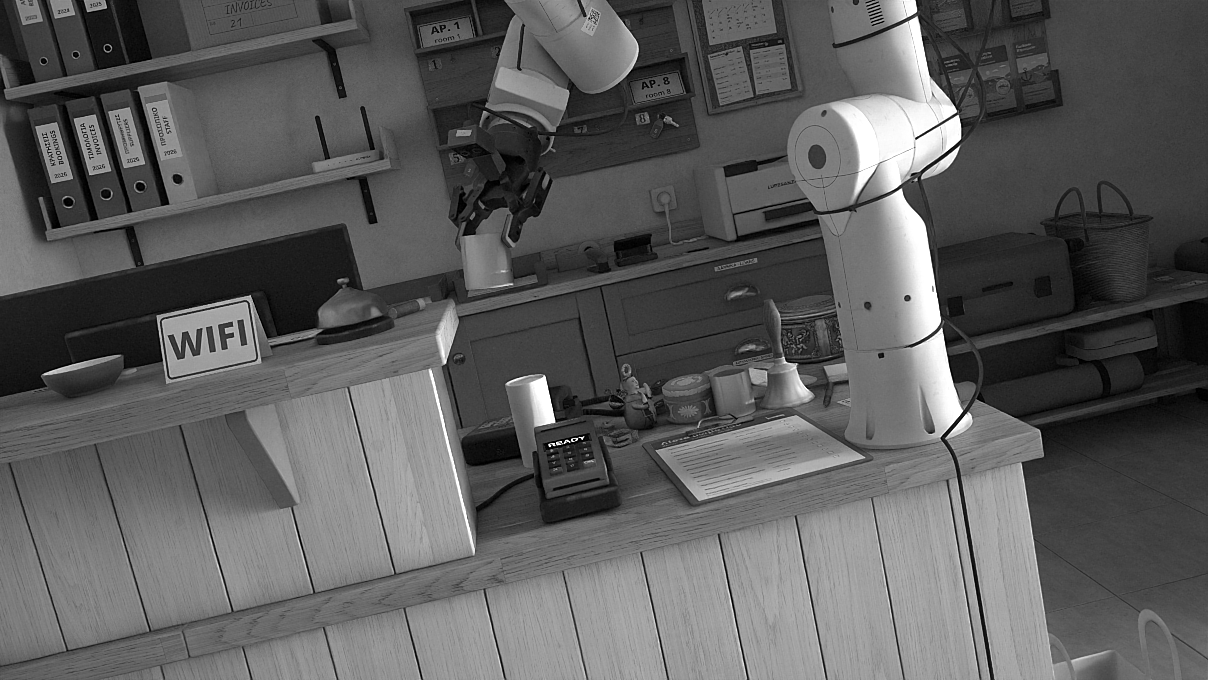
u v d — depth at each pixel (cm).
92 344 141.9
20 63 302.8
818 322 184.6
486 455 168.1
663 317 302.7
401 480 126.5
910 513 132.9
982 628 131.0
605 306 300.1
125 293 142.3
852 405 141.1
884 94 135.1
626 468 150.9
